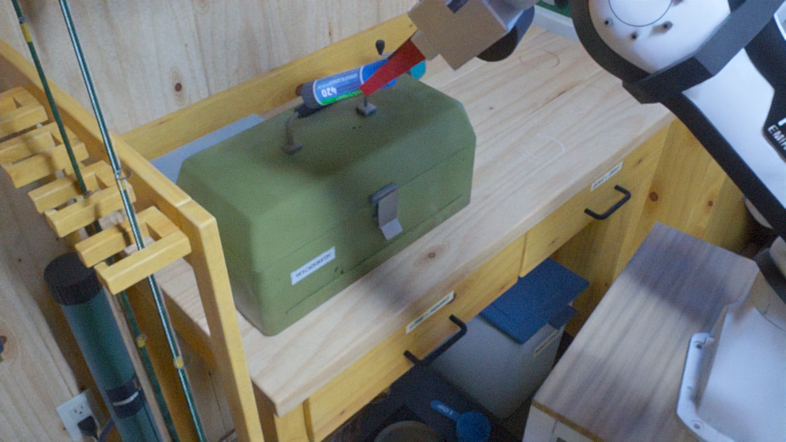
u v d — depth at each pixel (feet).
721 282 3.530
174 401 4.782
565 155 3.962
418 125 3.095
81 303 3.280
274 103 4.297
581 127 4.175
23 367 4.003
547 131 4.142
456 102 3.240
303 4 4.167
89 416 4.515
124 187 1.955
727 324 2.960
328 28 4.406
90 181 2.389
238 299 2.991
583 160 3.927
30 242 3.649
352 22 4.526
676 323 3.327
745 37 1.111
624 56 1.233
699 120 1.219
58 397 4.299
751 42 1.124
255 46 4.069
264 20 4.029
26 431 4.250
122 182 1.941
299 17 4.194
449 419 6.052
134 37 3.504
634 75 1.251
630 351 3.202
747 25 1.106
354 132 3.053
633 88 1.268
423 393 6.250
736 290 3.489
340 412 3.228
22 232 3.588
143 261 2.065
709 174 5.061
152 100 3.753
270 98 4.254
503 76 4.622
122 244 2.178
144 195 2.278
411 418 6.020
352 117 3.142
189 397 2.627
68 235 3.592
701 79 1.149
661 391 3.040
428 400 6.196
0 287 3.651
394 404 6.164
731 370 2.806
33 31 3.145
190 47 3.761
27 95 2.752
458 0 1.662
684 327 3.309
